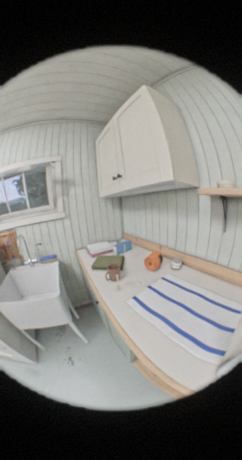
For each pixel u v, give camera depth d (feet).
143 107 1.231
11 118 1.276
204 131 1.165
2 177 1.938
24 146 2.436
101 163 3.333
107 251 3.629
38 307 1.612
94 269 2.670
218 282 1.416
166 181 1.449
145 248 3.693
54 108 1.978
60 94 1.382
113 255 3.184
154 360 0.547
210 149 1.259
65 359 1.597
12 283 2.314
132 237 4.299
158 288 1.787
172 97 1.205
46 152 2.948
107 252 3.632
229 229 1.340
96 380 0.931
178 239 2.525
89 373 1.197
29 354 1.033
